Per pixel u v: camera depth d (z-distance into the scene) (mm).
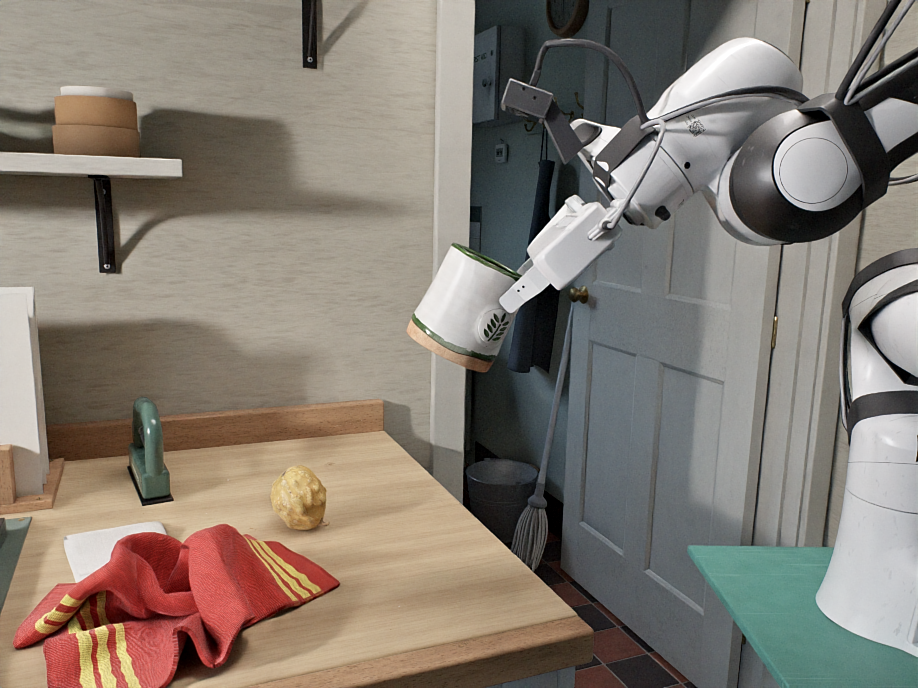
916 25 1536
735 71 646
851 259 1660
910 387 808
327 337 1259
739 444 1869
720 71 650
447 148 1262
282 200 1192
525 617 718
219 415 1188
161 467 964
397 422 1335
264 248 1195
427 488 1037
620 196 677
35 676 613
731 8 1833
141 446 1055
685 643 2100
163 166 962
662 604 2187
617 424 2367
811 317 1703
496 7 3276
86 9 1046
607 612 2452
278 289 1214
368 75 1209
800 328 1724
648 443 2211
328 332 1258
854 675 735
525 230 3133
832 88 1622
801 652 771
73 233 1089
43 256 1079
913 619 771
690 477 2059
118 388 1149
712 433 1970
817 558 981
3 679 609
